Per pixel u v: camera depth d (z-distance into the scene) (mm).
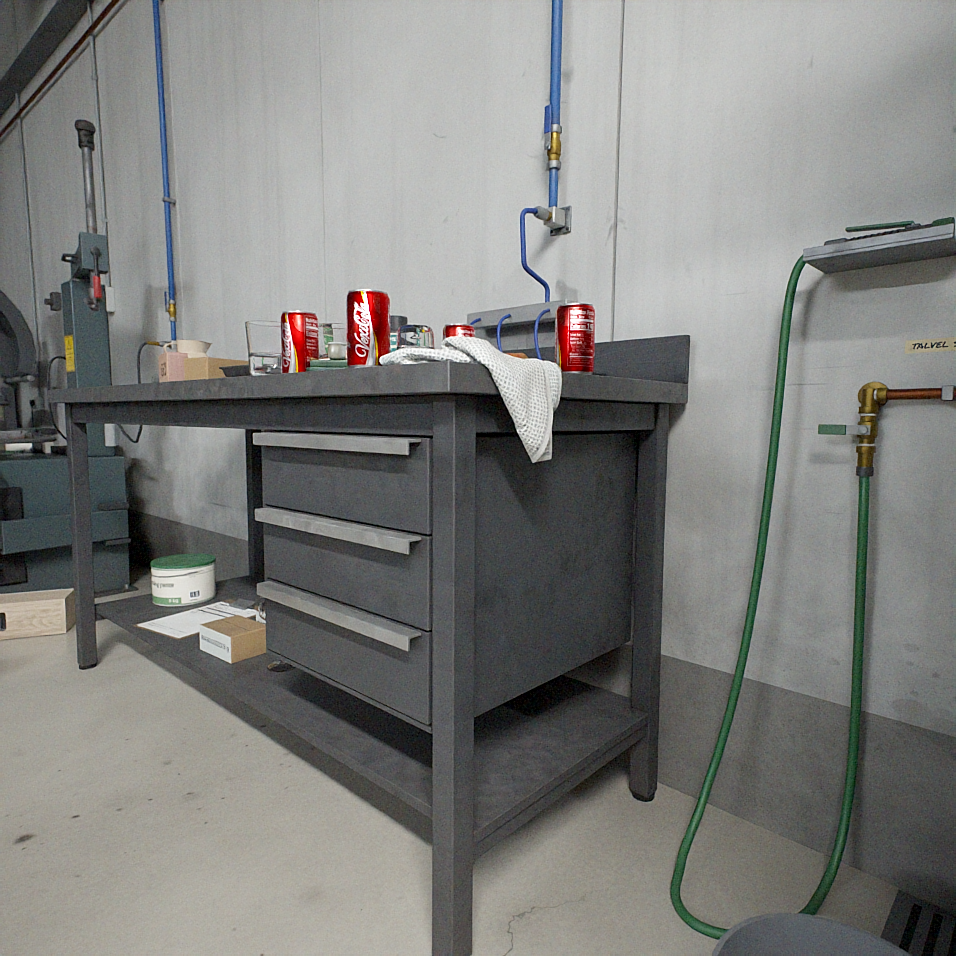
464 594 922
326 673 1152
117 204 3434
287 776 1489
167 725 1733
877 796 1179
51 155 4086
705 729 1390
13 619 2393
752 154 1251
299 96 2254
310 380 1047
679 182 1351
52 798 1413
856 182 1138
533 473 1098
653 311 1408
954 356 1060
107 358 3019
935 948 1036
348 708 1388
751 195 1256
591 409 1144
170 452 3204
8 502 2693
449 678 922
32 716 1791
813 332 1197
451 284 1818
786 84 1204
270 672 1581
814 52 1171
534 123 1590
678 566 1406
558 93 1493
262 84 2407
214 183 2710
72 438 2036
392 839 1271
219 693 1929
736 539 1317
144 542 3510
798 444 1226
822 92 1166
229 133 2596
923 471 1098
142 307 3313
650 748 1387
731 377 1302
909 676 1132
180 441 3116
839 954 765
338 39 2087
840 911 1108
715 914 1094
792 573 1248
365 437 1007
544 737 1269
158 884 1156
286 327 1172
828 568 1205
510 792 1084
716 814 1363
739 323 1285
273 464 1231
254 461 2484
